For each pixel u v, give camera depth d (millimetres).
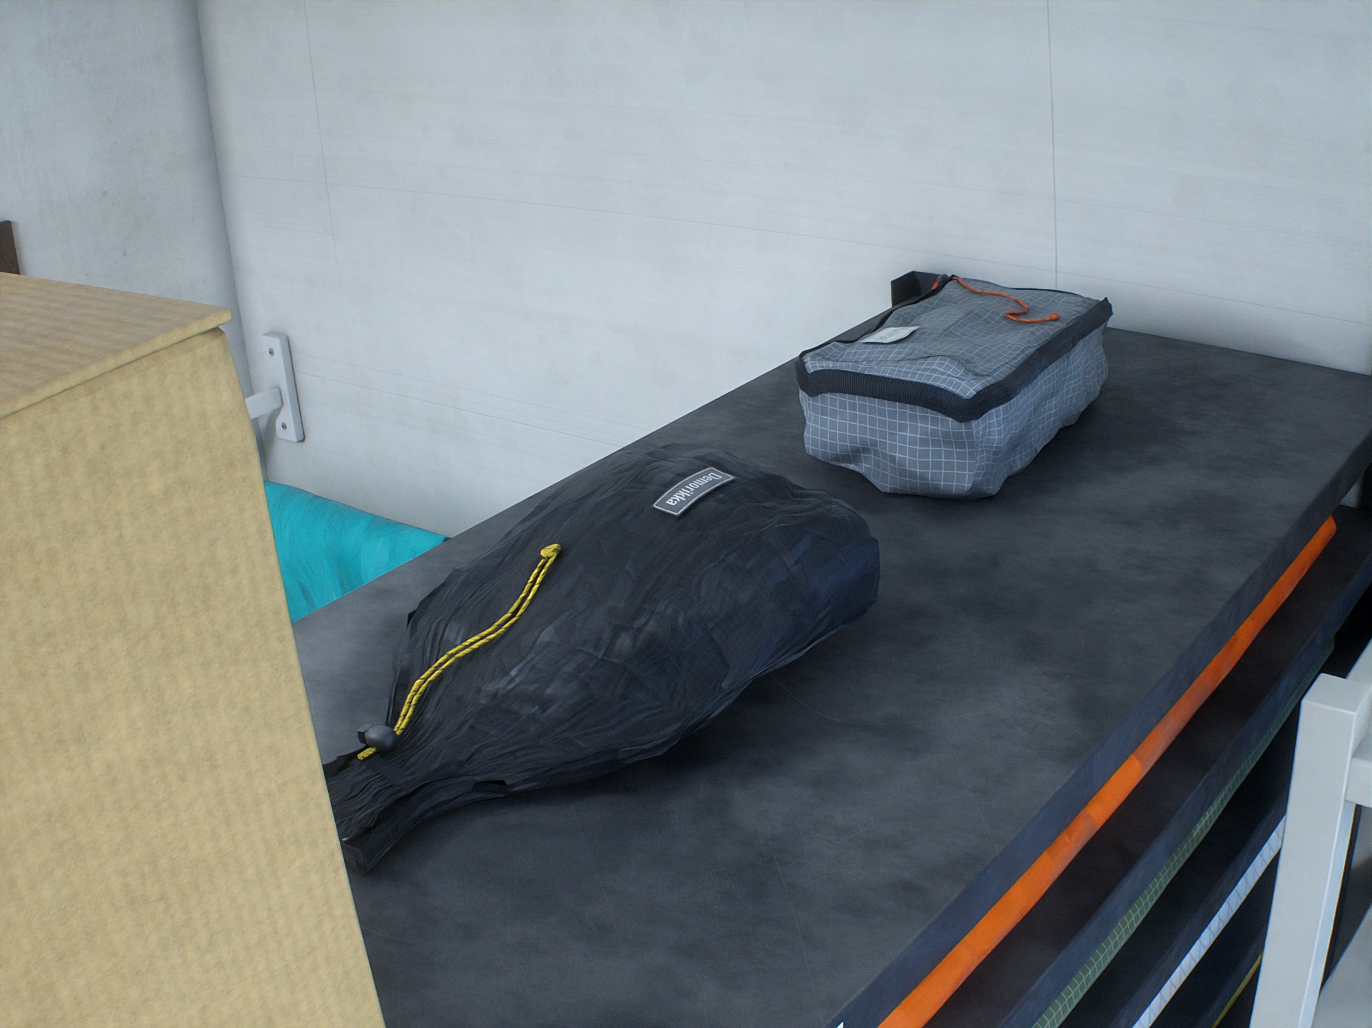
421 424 1925
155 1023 396
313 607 1651
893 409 1003
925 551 954
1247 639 1005
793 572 800
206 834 402
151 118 1909
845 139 1411
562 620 797
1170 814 876
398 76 1736
